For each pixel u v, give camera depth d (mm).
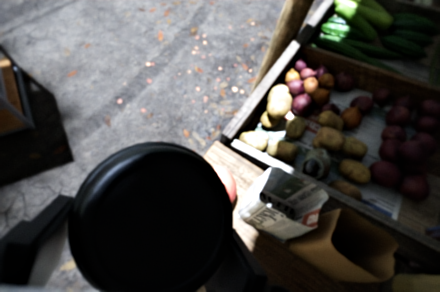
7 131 1274
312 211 396
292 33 801
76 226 82
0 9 1704
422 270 535
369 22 891
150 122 1470
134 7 1911
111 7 1874
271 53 895
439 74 807
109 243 85
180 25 1894
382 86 751
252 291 86
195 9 2007
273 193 489
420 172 575
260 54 1876
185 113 1535
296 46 760
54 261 91
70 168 1278
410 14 929
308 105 700
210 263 94
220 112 1574
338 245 481
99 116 1439
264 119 685
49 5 1789
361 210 498
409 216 566
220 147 542
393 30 926
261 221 427
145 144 101
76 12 1796
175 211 95
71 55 1612
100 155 1333
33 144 1307
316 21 833
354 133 697
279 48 860
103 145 1361
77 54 1622
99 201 84
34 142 1313
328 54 773
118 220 87
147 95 1555
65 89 1488
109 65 1619
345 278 400
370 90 782
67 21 1743
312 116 735
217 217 100
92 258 81
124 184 90
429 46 905
